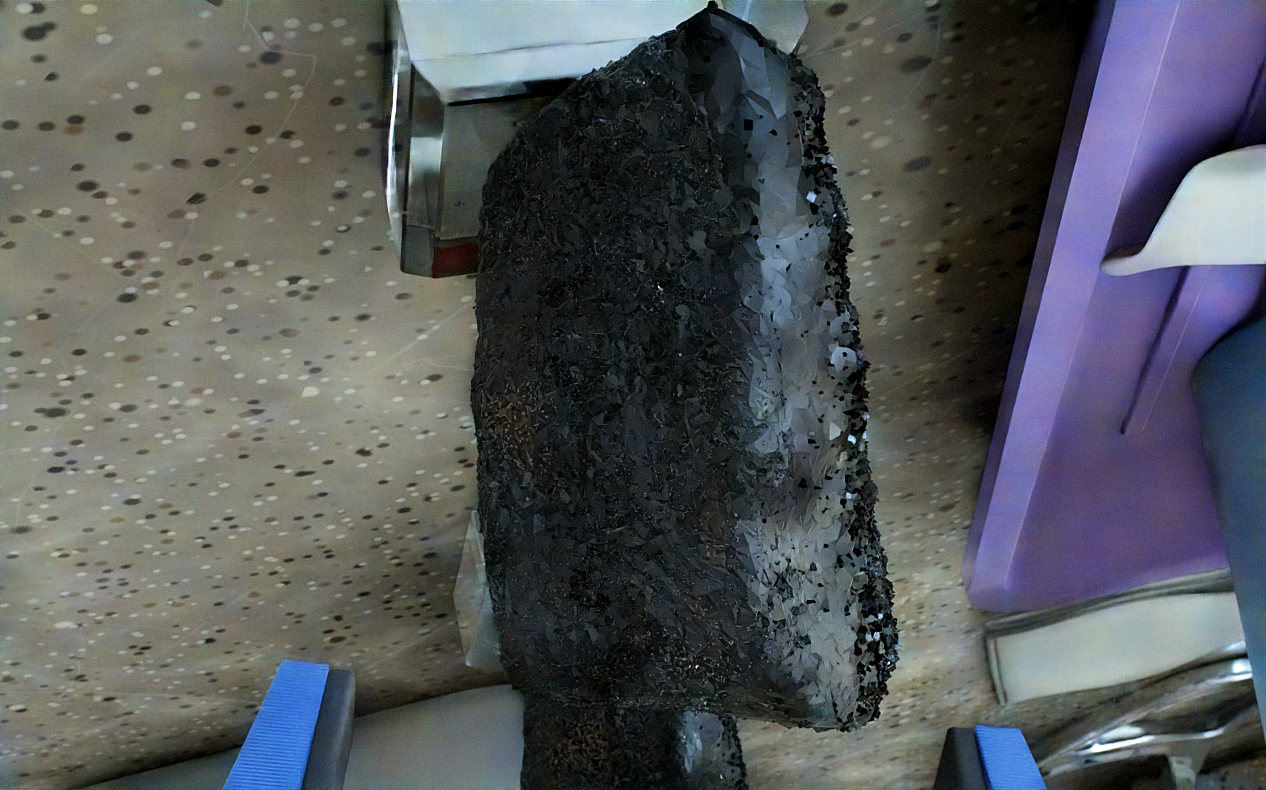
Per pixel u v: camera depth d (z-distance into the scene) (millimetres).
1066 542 345
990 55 219
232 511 287
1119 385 312
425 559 322
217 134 200
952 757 138
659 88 163
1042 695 489
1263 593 288
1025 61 222
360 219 221
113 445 259
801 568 163
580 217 167
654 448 159
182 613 319
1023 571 341
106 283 221
